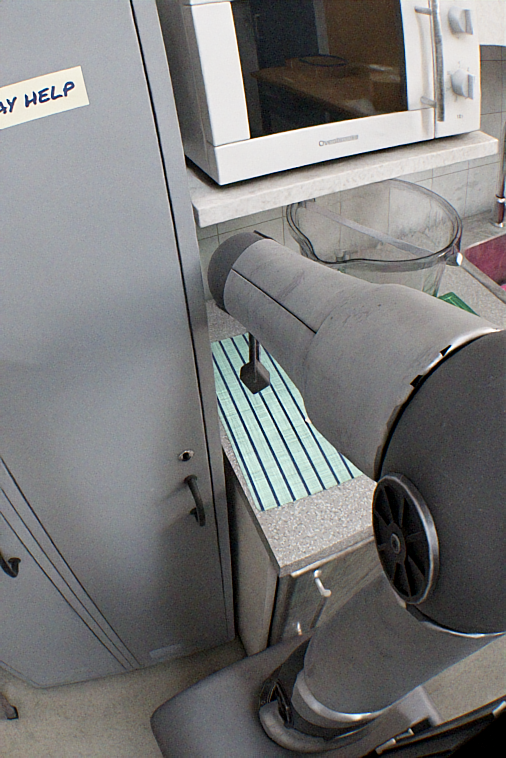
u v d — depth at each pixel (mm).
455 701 854
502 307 894
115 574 845
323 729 279
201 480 737
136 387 607
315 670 244
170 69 619
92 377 584
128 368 589
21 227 473
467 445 102
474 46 544
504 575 83
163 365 598
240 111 545
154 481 712
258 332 325
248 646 1153
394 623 136
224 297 413
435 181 1111
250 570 850
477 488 95
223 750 365
